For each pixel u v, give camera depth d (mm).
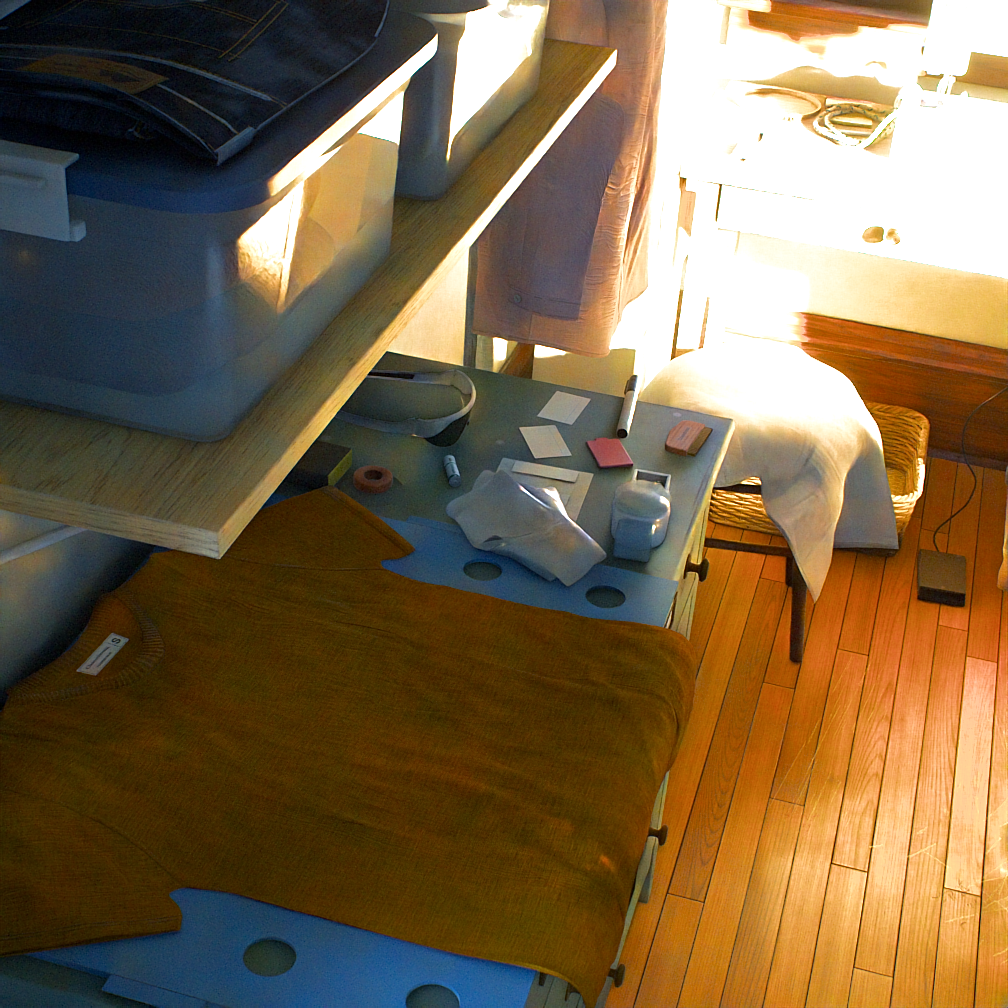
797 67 3407
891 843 2663
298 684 1594
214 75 1097
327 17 1227
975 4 2945
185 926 1339
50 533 1093
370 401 2098
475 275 2548
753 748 2836
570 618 1719
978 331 3574
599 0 2041
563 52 1895
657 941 2454
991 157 3019
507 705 1593
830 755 2834
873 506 2890
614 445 2038
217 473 1091
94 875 1372
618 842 1441
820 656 3067
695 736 2852
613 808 1473
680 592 2045
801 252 3598
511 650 1665
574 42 1930
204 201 998
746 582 3253
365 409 2080
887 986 2411
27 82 1036
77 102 1034
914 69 3327
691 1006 2355
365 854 1415
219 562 1752
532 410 2107
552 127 1687
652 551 1855
